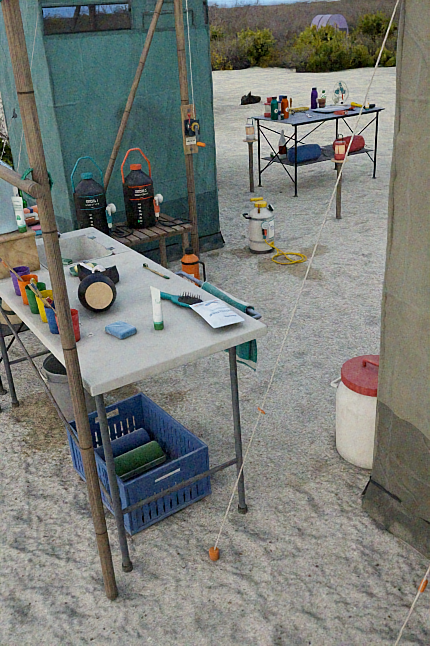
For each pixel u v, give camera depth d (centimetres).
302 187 672.2
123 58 422.4
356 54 1861.9
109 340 199.0
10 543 233.5
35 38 399.0
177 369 341.3
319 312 394.8
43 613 204.9
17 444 288.5
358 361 263.0
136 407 277.1
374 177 688.0
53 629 199.3
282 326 380.4
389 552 219.3
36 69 410.9
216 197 499.2
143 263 255.2
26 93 141.1
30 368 351.7
